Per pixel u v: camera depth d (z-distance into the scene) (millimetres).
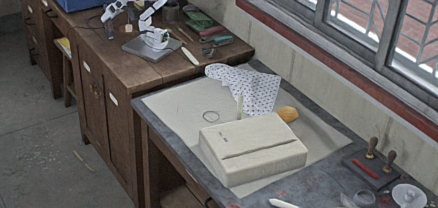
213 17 2408
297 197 1563
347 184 1618
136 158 2168
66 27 2461
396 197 1568
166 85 2066
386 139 1713
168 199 2256
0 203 2452
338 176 1646
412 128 1598
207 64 2087
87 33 2236
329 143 1777
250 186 1591
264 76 2094
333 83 1855
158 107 1894
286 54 2034
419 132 1579
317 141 1782
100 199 2520
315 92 1955
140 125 2081
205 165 1658
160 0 1990
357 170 1646
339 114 1878
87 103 2567
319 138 1796
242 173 1564
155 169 2107
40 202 2477
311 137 1798
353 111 1810
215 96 1968
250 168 1567
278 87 2035
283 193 1574
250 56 2206
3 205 2443
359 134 1819
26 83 3290
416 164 1630
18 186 2553
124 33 2250
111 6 2080
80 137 2889
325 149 1750
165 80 2002
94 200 2512
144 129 1979
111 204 2498
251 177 1592
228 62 2149
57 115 3038
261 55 2179
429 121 1520
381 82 1652
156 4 2006
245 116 1877
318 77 1915
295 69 2016
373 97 1665
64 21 2372
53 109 3083
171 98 1943
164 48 2126
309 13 1946
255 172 1586
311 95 1981
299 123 1859
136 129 2080
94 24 2306
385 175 1632
